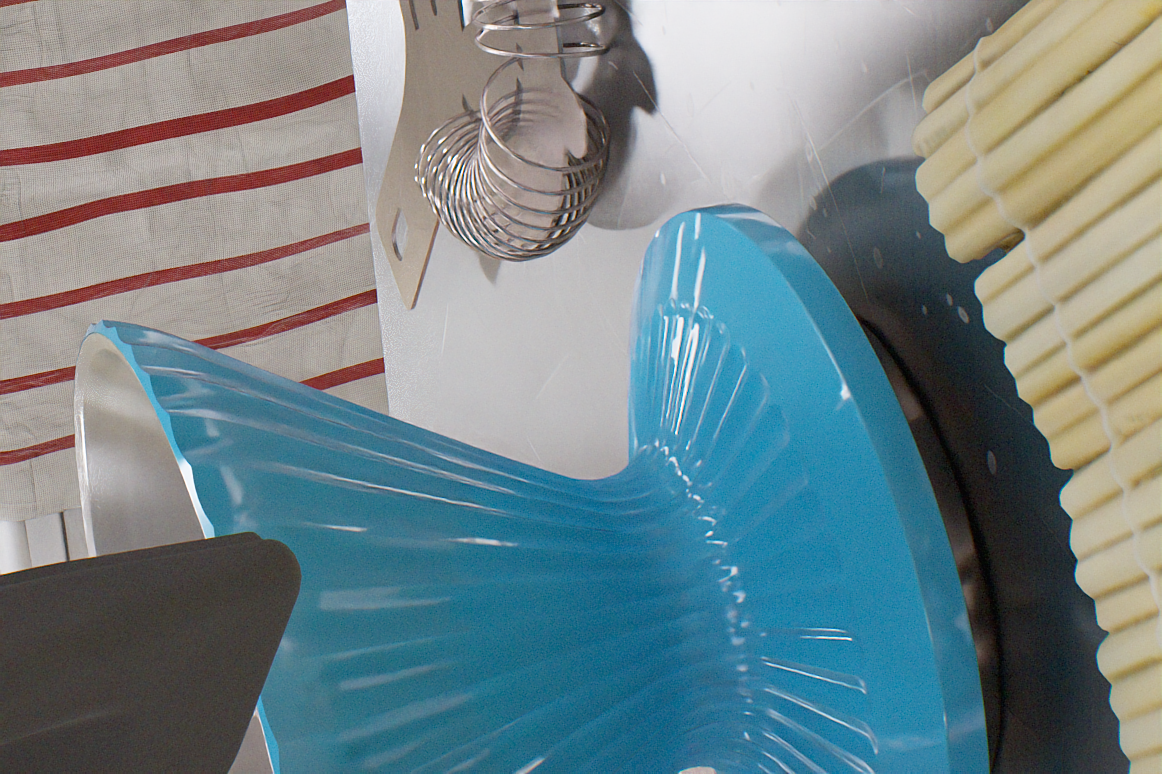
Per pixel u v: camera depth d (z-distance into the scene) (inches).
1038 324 15.83
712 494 18.25
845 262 18.77
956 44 16.78
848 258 18.72
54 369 91.99
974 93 15.73
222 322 92.88
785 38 18.91
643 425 19.23
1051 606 17.13
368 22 27.37
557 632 17.58
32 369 91.84
